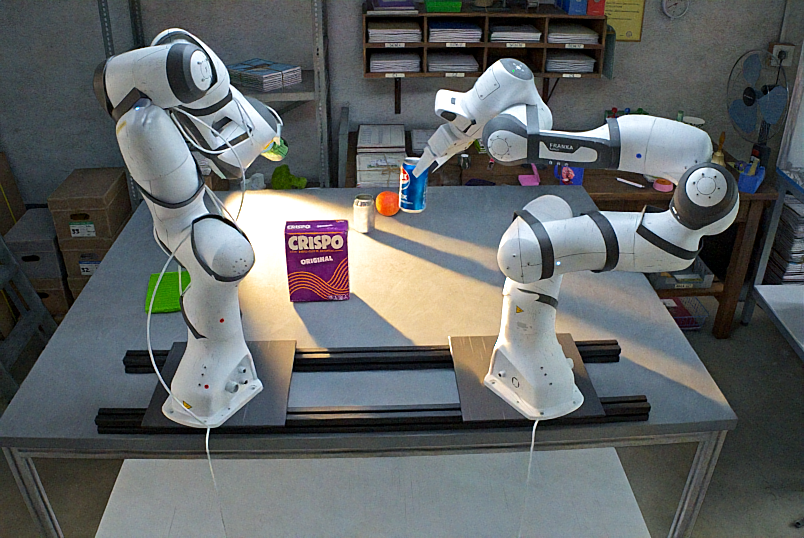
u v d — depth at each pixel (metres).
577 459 2.163
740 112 3.131
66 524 2.184
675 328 1.733
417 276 1.969
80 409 1.459
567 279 1.952
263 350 1.581
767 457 2.445
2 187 3.249
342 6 3.083
